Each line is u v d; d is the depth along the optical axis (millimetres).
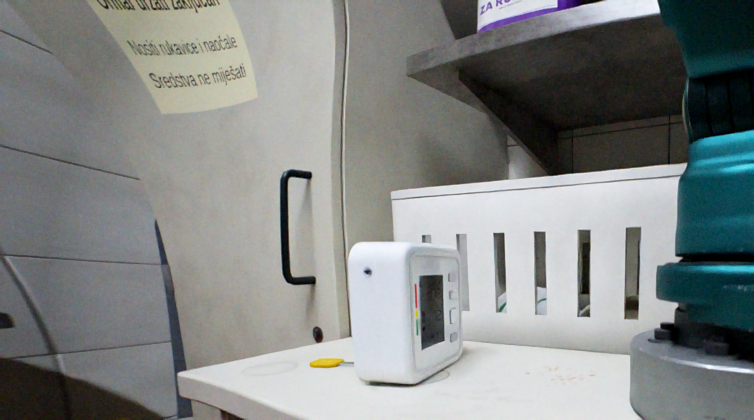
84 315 1115
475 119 808
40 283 1086
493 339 511
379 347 328
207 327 760
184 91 667
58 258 1097
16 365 1082
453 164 757
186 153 704
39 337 1090
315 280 569
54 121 1114
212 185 686
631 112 747
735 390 214
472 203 498
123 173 1153
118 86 725
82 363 1121
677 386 234
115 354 1146
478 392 324
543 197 460
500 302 661
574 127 834
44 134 1105
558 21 465
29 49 1122
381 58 584
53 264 1093
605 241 438
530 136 760
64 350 1106
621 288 438
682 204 260
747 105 227
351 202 567
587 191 439
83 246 1112
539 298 678
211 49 618
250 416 312
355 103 554
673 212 407
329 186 536
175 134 705
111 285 1135
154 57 672
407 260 320
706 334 250
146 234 1171
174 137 708
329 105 522
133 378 1169
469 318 522
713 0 204
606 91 651
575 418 269
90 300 1118
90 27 704
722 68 230
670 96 667
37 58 1124
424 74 571
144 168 762
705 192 241
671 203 407
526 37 485
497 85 624
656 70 569
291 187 575
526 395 315
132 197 1159
